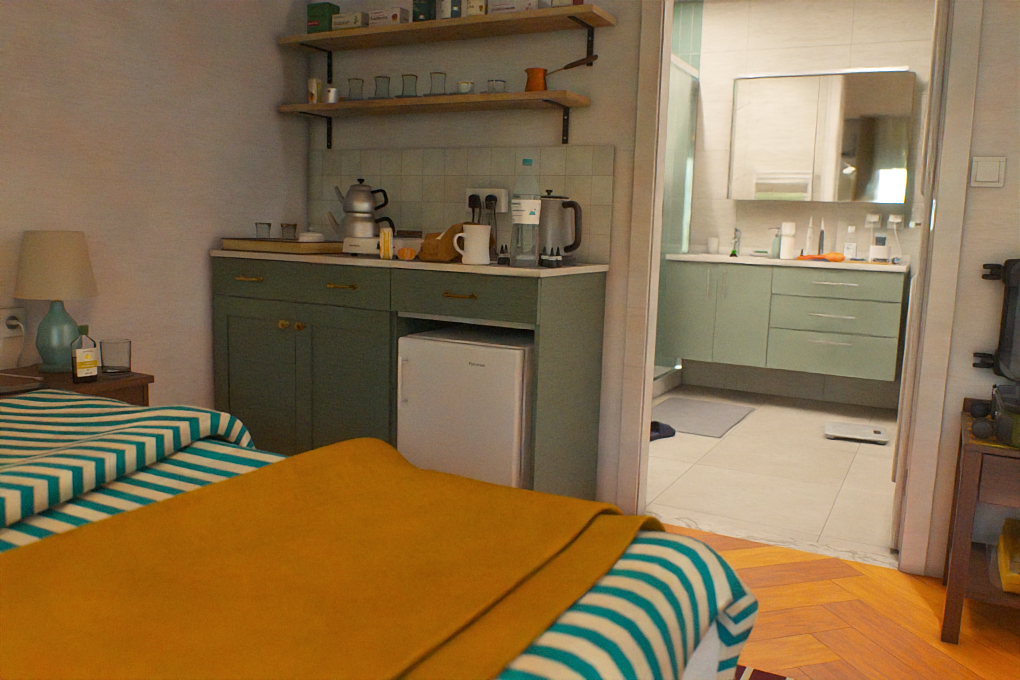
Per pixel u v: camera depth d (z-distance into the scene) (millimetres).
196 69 2848
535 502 1093
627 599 847
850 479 3384
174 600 804
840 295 4424
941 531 2403
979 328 2301
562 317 2527
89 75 2495
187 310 2916
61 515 1070
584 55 2776
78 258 2268
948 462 2375
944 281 2319
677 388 5219
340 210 3329
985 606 2233
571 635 768
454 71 3023
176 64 2772
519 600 830
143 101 2674
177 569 872
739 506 3013
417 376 2590
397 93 3152
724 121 5076
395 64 3143
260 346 2919
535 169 2896
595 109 2778
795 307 4543
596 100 2773
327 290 2734
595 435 2868
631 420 2822
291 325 2827
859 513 2971
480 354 2470
